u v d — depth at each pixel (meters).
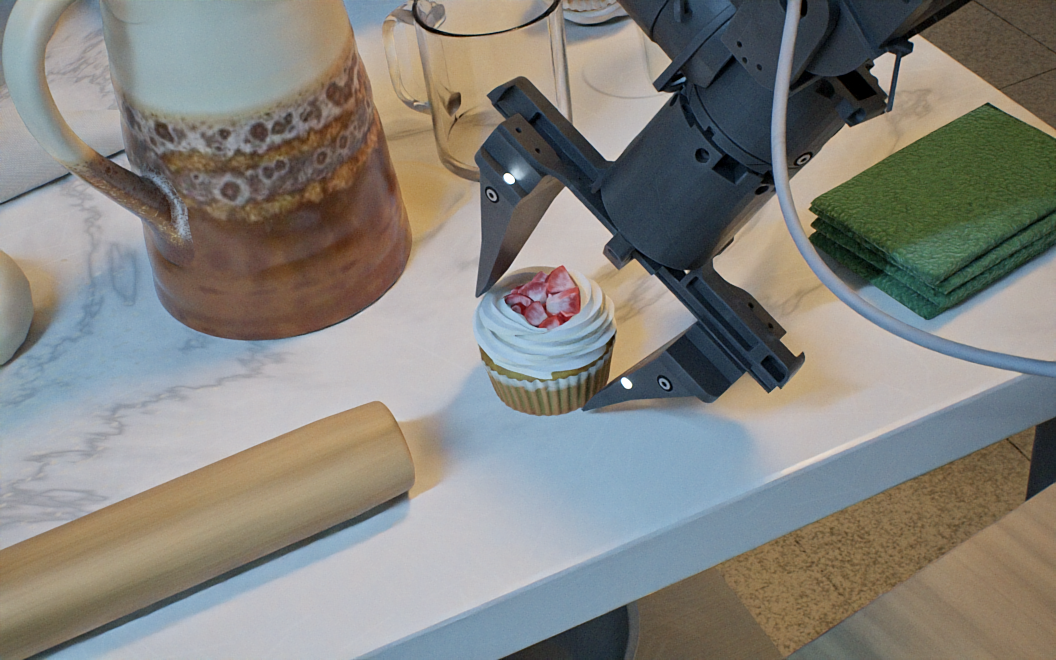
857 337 0.742
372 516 0.692
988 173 0.780
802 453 0.689
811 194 0.831
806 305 0.764
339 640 0.642
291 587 0.667
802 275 0.781
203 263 0.772
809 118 0.583
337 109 0.748
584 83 0.942
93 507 0.718
